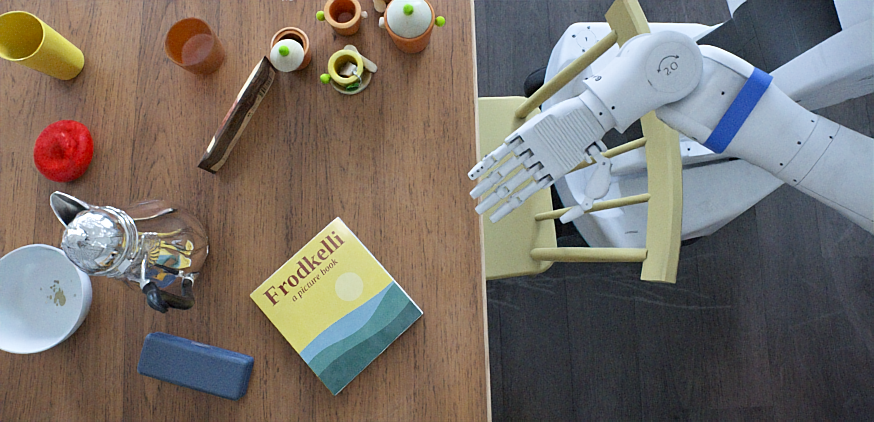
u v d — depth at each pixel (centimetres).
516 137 63.9
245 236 79.1
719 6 162.0
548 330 148.8
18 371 76.6
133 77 82.8
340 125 81.4
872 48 53.5
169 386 76.1
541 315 149.3
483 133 110.2
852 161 52.8
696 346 147.8
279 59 76.9
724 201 115.5
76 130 78.3
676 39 55.7
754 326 148.3
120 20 84.2
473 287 77.7
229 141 77.5
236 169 80.5
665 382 146.5
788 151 55.4
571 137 62.4
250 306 77.6
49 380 76.3
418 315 76.1
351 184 80.1
